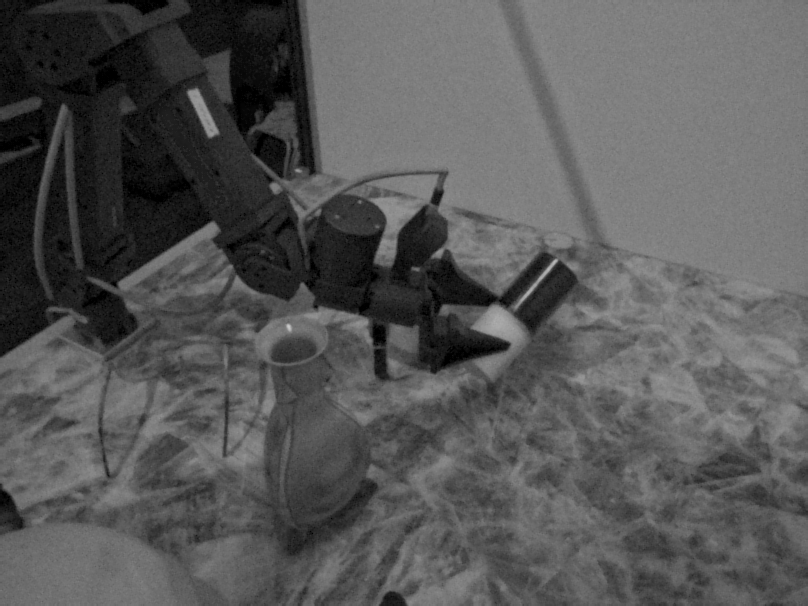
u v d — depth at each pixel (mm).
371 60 930
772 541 528
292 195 651
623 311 786
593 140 831
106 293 706
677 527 539
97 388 678
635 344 735
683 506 556
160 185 2781
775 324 764
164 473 586
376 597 490
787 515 548
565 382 683
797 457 600
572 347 731
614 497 564
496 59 834
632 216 866
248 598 489
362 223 531
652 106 769
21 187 2968
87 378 691
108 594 389
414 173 514
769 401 659
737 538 530
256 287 579
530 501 560
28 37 470
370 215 543
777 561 513
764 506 556
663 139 785
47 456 603
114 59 480
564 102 821
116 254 674
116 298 712
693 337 745
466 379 688
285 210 580
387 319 591
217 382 685
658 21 713
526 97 843
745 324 765
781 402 658
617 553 519
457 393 670
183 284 837
